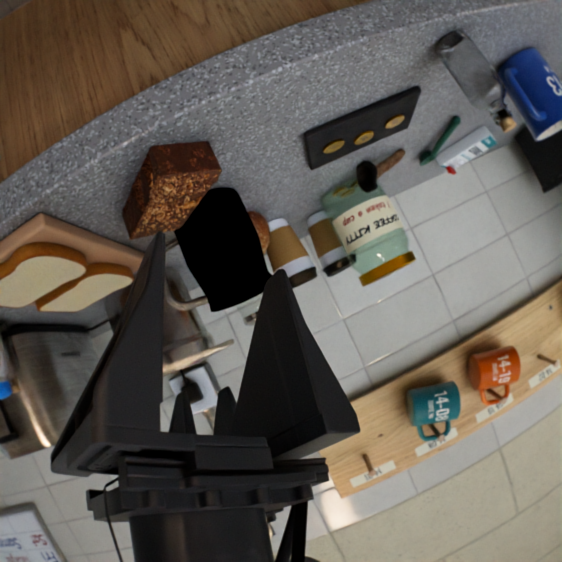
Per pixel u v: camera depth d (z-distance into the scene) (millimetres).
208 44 338
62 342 640
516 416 803
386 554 793
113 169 314
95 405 108
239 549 124
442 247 869
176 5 349
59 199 312
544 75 366
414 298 862
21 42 370
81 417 156
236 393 875
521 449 790
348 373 859
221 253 425
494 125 661
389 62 329
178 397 265
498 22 303
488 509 780
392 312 864
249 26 337
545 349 792
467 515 784
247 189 493
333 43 284
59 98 349
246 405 194
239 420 196
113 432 104
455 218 873
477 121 599
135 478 106
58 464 148
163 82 293
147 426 112
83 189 318
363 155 549
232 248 427
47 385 550
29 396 519
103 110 340
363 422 819
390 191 831
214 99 288
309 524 822
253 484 121
